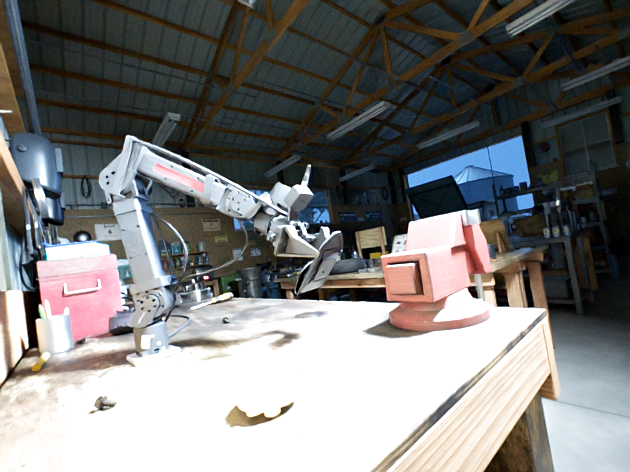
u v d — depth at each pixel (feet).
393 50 20.138
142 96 16.753
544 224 13.349
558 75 23.614
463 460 0.996
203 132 20.820
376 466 0.744
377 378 1.209
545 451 1.661
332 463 0.765
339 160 31.089
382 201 35.107
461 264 1.937
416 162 33.519
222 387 1.360
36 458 1.005
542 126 20.907
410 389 1.080
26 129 9.410
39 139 5.122
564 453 4.506
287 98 20.670
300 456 0.811
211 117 16.765
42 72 13.959
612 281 14.573
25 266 4.375
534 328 1.617
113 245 17.400
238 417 1.070
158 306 2.014
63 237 16.022
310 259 26.572
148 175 2.079
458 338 1.520
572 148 23.486
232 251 22.008
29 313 3.535
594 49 16.049
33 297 4.098
